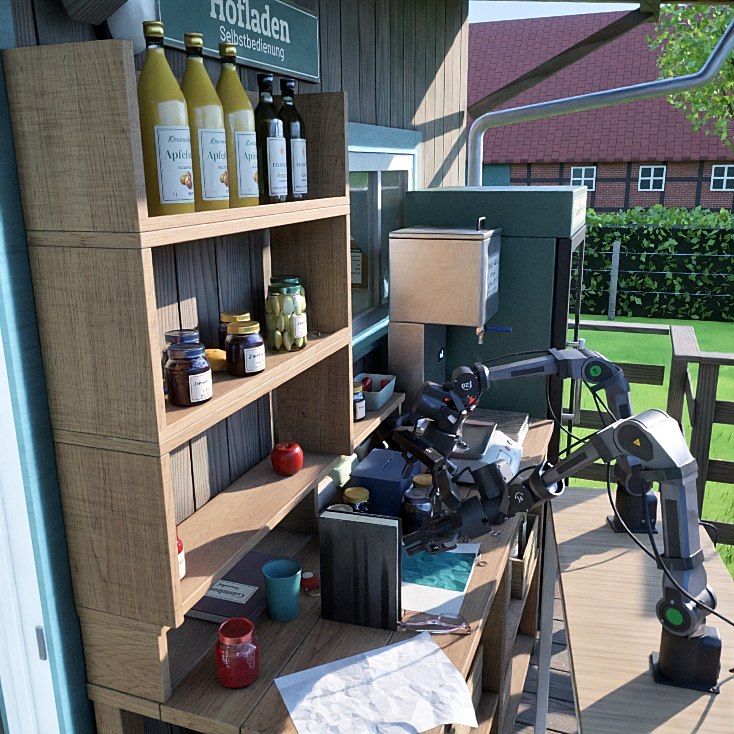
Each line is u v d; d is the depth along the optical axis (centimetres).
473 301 217.8
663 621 114.7
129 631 117.2
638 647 125.3
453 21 317.6
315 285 171.2
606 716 109.7
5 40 98.2
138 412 104.7
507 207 241.1
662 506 113.1
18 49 96.5
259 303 174.1
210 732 115.9
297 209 140.6
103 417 107.3
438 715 115.2
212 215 113.0
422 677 123.9
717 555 154.3
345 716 115.3
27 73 96.9
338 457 179.8
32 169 100.6
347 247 166.3
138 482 108.1
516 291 247.0
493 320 252.3
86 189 98.2
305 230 168.6
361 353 225.3
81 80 94.3
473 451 198.9
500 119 358.3
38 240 103.3
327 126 160.5
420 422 220.5
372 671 125.5
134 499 109.2
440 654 129.5
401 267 223.1
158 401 103.8
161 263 137.0
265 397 180.8
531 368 155.3
